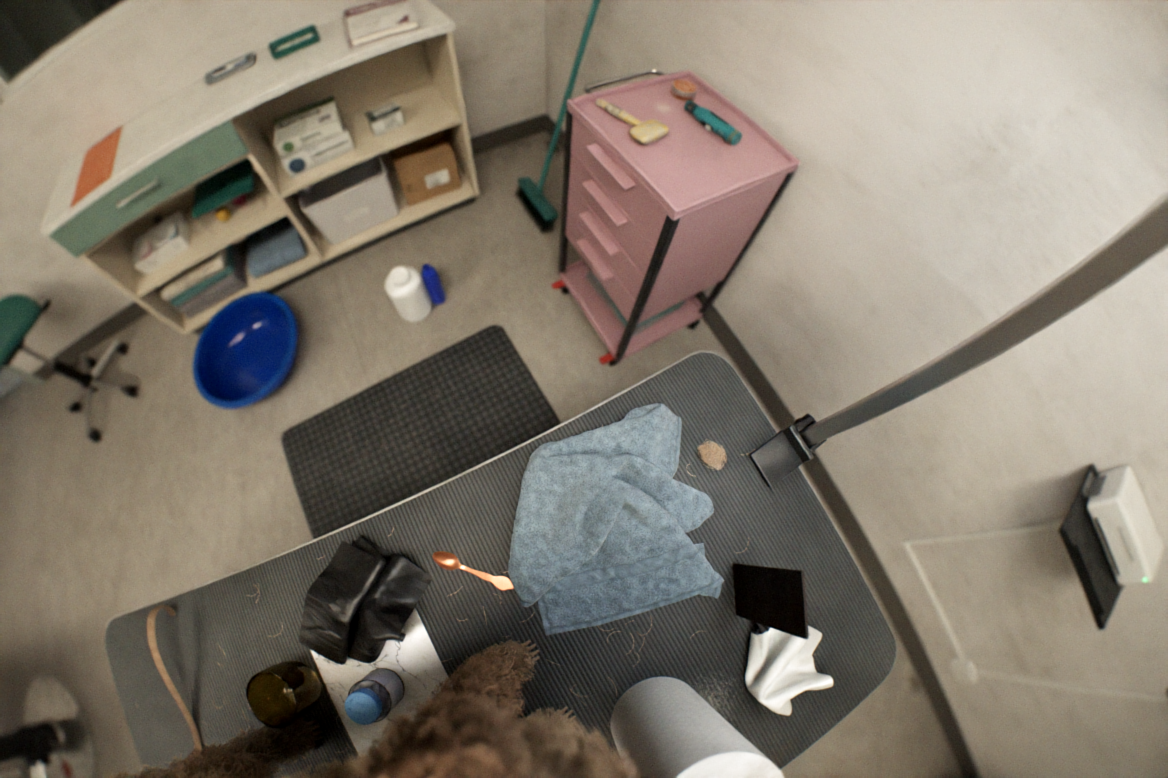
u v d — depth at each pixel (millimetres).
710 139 892
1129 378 303
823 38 647
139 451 1437
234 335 1629
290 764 387
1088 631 354
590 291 1577
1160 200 89
